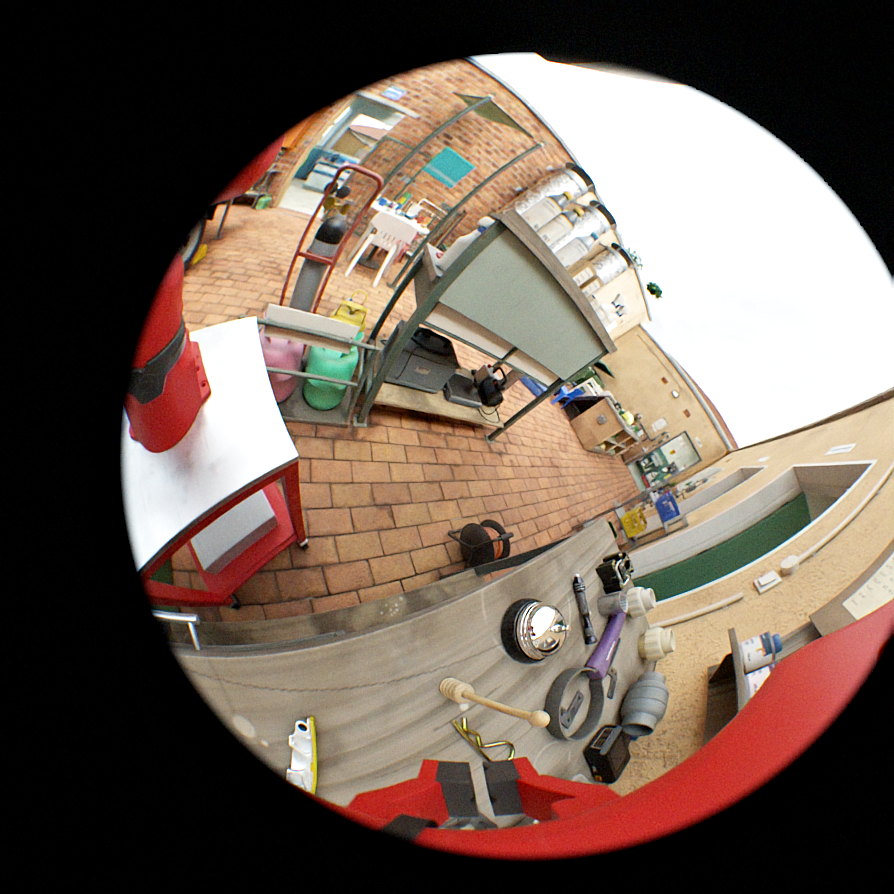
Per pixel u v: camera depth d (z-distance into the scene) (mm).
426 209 1903
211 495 86
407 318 1796
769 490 1056
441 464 1352
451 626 166
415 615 156
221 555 159
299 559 510
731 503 1326
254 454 162
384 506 932
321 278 542
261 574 349
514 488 1794
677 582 1399
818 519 357
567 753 116
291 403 678
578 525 2124
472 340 926
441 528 1122
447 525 1161
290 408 669
